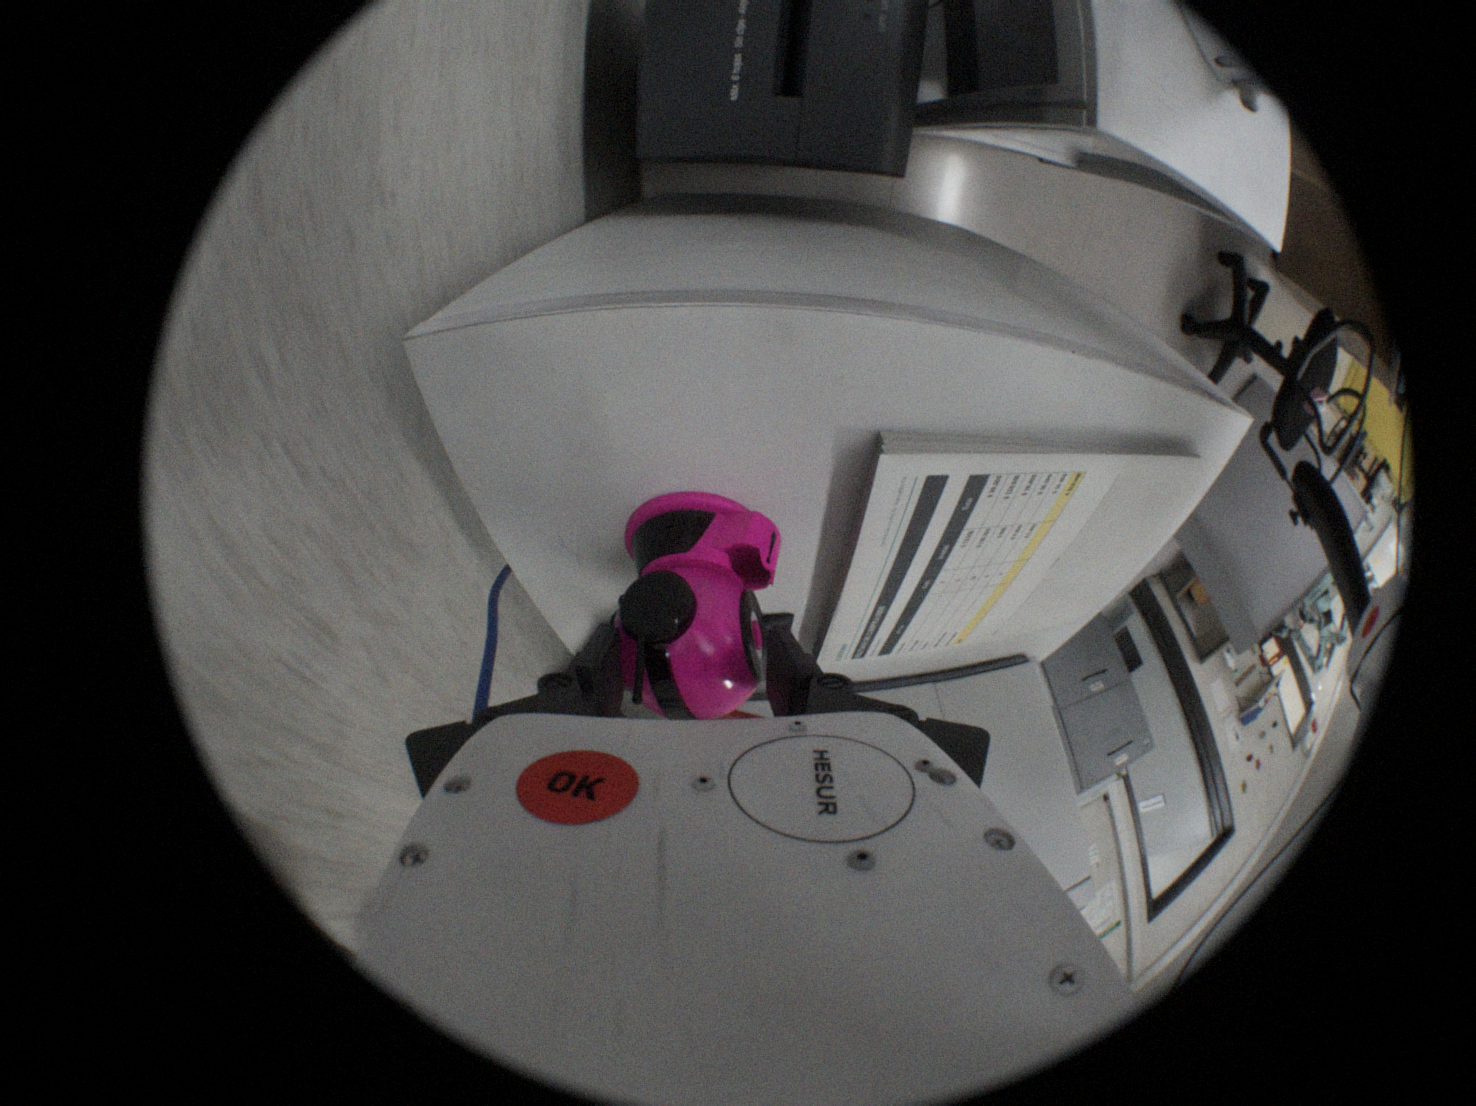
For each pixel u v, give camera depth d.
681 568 0.163
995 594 0.252
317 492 0.088
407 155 0.091
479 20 0.071
